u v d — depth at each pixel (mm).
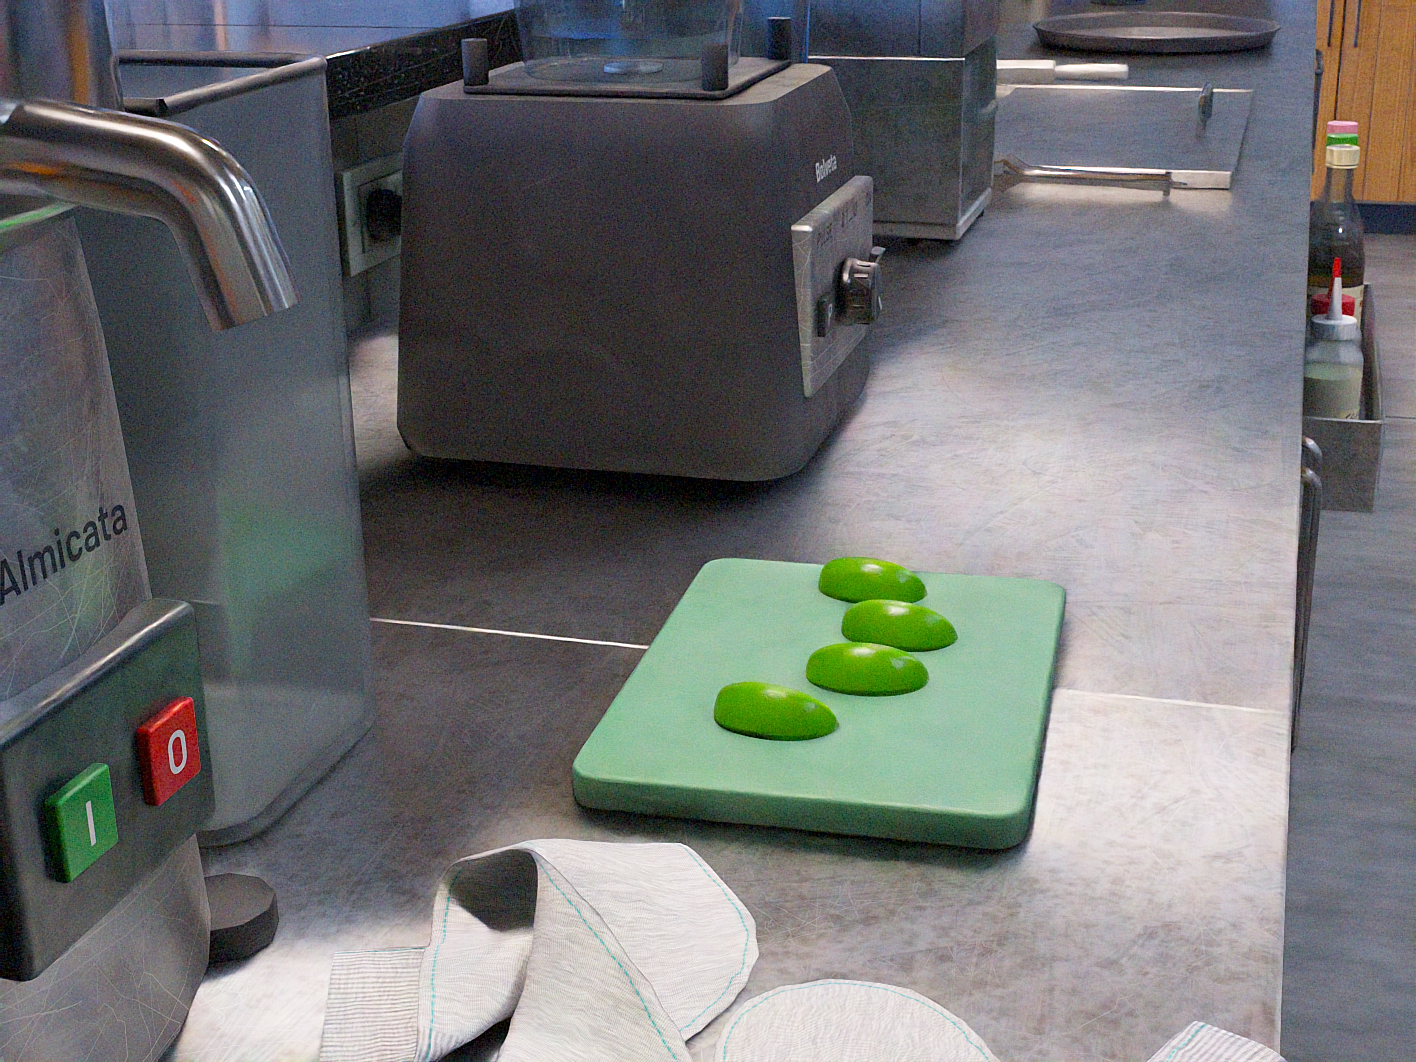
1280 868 646
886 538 946
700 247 975
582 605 872
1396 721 2802
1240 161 1930
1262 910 622
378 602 880
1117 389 1181
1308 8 3362
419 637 841
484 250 1008
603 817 687
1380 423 1821
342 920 626
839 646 750
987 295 1416
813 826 673
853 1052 550
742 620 817
